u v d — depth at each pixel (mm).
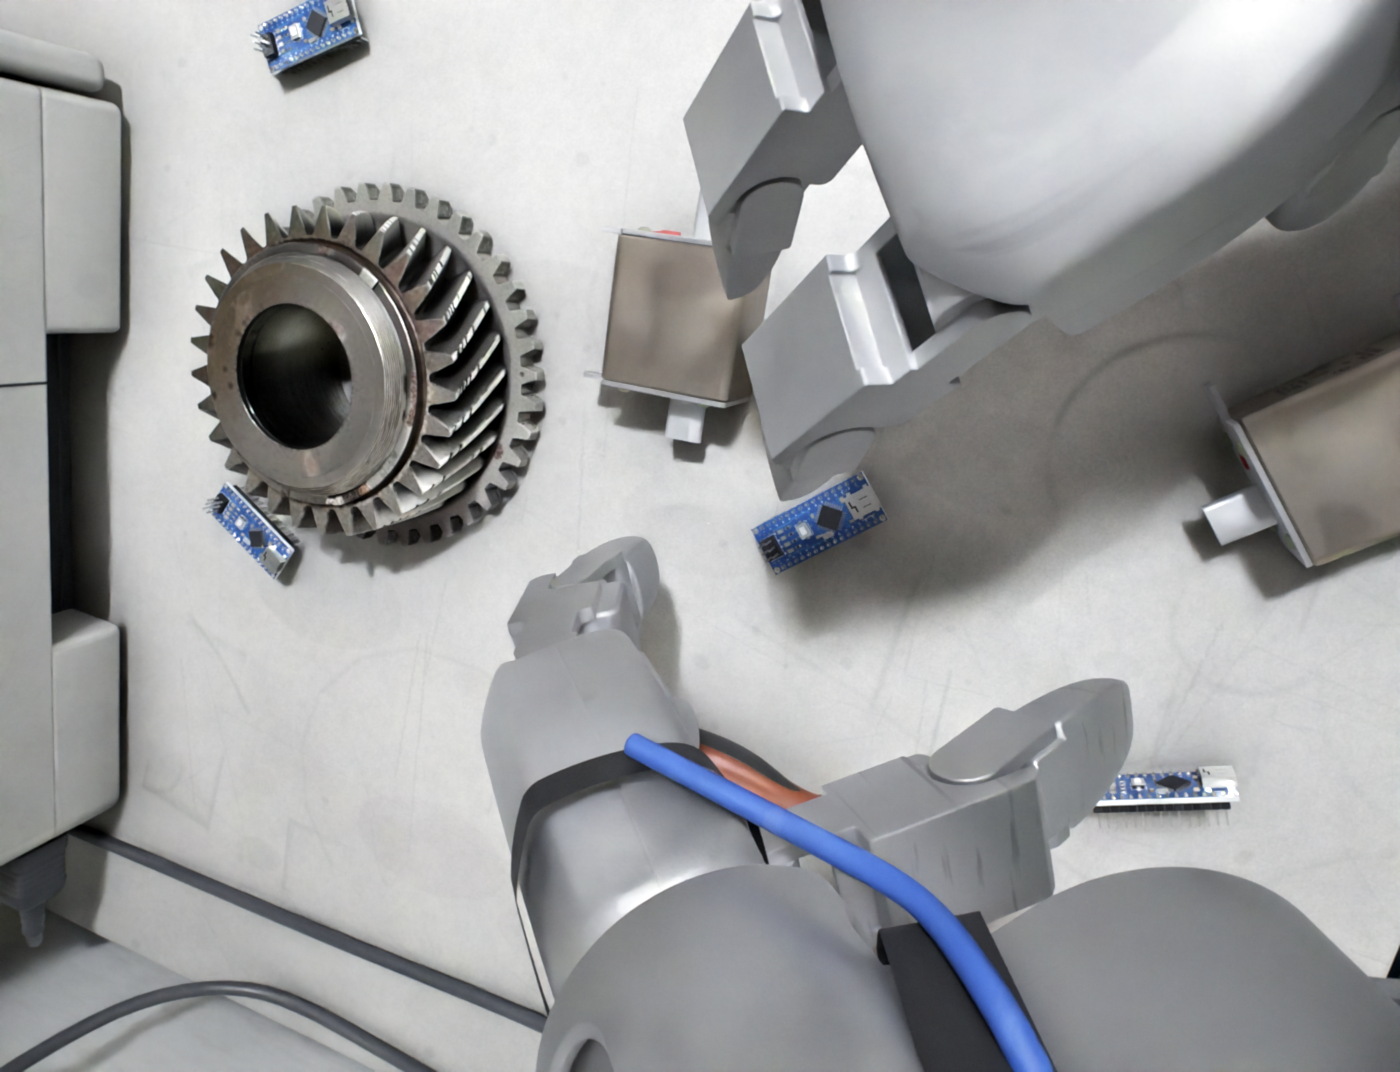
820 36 189
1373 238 258
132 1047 486
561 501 363
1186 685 297
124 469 442
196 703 456
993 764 179
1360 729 282
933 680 325
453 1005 436
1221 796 283
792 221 214
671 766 150
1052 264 132
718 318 296
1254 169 122
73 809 455
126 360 427
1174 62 117
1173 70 118
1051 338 291
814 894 136
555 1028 132
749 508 337
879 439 316
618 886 147
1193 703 297
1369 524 246
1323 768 288
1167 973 105
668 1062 110
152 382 425
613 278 307
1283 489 251
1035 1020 109
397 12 346
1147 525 292
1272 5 111
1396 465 241
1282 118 115
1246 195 127
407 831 424
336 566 408
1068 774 188
